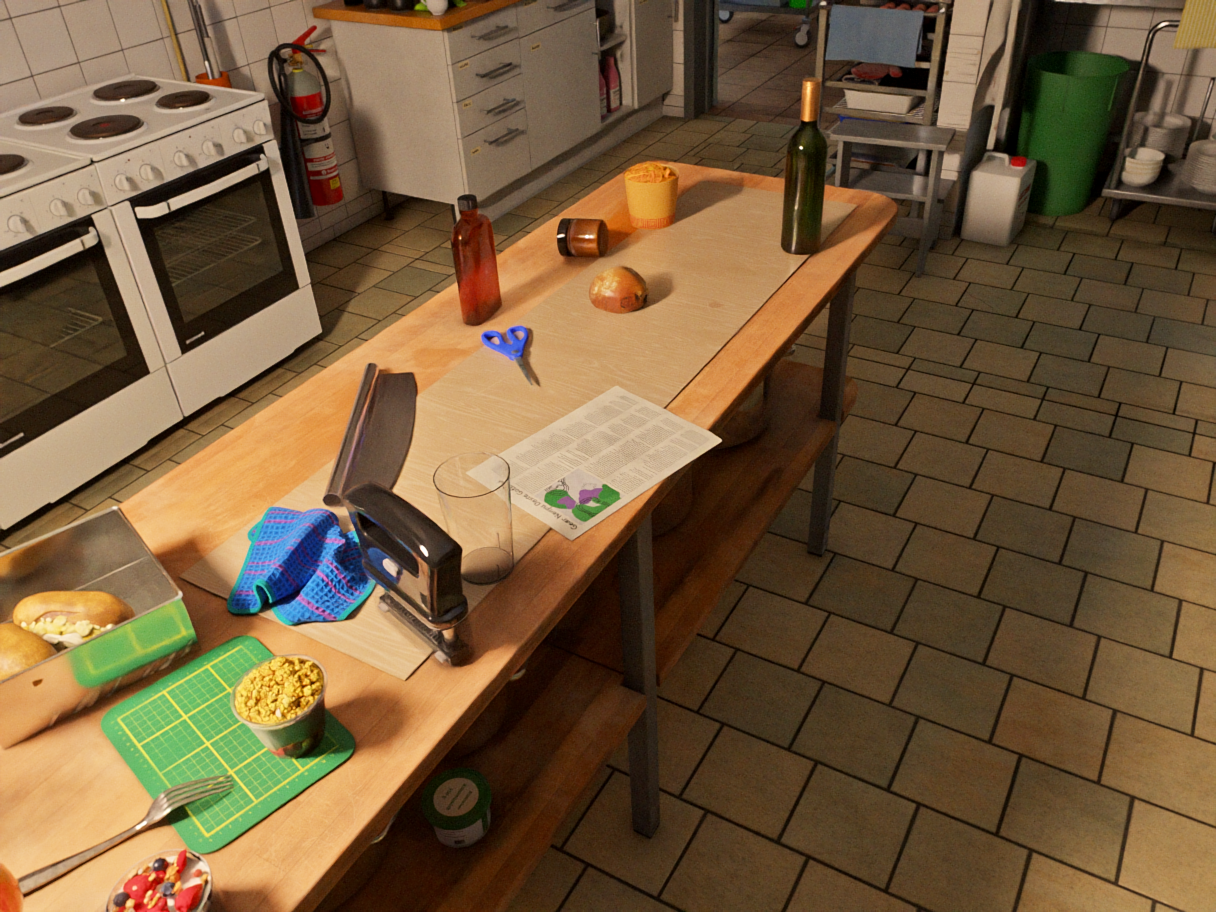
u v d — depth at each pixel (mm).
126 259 2732
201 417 3139
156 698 1065
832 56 3731
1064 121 3867
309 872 896
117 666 1064
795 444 2173
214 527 1303
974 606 2326
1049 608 2310
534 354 1626
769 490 2046
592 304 1760
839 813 1900
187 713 1046
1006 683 2138
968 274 3709
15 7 2903
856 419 2971
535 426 1455
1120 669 2154
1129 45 4160
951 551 2483
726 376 1550
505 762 1530
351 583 1179
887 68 3906
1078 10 4184
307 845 918
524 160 4296
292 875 894
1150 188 3898
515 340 1646
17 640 1026
